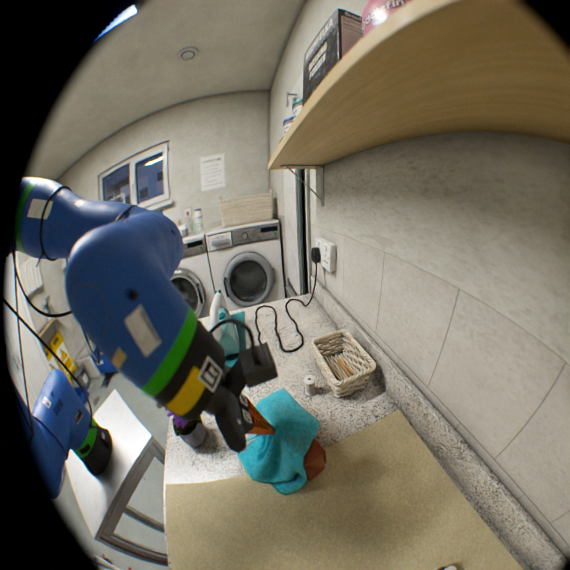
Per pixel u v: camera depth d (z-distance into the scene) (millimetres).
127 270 88
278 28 542
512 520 98
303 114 214
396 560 145
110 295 74
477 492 192
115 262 77
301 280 972
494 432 197
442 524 179
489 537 114
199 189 1587
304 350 610
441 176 238
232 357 559
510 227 158
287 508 235
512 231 157
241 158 1666
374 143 331
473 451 229
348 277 605
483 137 150
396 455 320
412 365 388
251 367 206
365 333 547
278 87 1083
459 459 246
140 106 639
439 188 249
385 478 282
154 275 118
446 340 295
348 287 617
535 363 141
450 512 193
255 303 1668
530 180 112
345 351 606
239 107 1383
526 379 153
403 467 296
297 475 289
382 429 376
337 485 277
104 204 110
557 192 82
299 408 352
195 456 283
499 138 129
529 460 122
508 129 107
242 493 244
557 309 110
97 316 66
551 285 116
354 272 564
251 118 1505
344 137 307
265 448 293
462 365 265
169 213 1508
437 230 276
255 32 526
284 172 937
